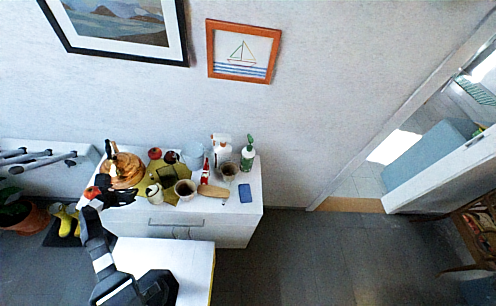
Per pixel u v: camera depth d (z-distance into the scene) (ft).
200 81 2.677
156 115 3.139
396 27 2.195
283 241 5.701
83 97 2.843
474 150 4.457
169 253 3.233
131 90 2.767
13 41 2.231
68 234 4.948
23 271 4.468
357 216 6.529
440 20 2.149
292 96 2.902
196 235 4.082
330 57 2.450
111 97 2.853
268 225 5.915
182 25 2.082
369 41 2.308
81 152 3.489
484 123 5.627
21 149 3.321
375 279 5.457
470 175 4.874
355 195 7.010
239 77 2.577
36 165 2.758
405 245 6.174
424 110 11.083
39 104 2.925
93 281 4.544
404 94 2.913
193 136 3.547
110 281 1.755
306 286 5.112
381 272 5.591
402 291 5.378
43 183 4.768
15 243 4.752
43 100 2.870
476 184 5.267
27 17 2.050
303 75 2.637
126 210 2.950
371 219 6.539
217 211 3.118
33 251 4.711
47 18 2.008
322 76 2.654
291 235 5.837
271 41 2.244
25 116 3.102
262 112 3.133
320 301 4.962
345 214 6.508
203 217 3.251
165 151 3.642
